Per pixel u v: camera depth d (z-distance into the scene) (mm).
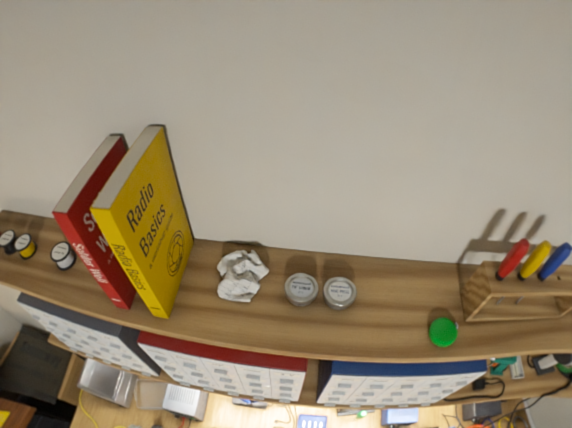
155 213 416
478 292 447
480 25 268
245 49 336
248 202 512
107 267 418
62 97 393
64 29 314
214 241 590
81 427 897
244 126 412
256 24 313
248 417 1007
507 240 501
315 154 431
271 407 1037
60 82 374
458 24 274
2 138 461
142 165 366
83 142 455
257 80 363
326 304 507
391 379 554
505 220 468
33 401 1592
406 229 513
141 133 400
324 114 386
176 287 509
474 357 434
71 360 1381
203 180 489
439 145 392
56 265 534
